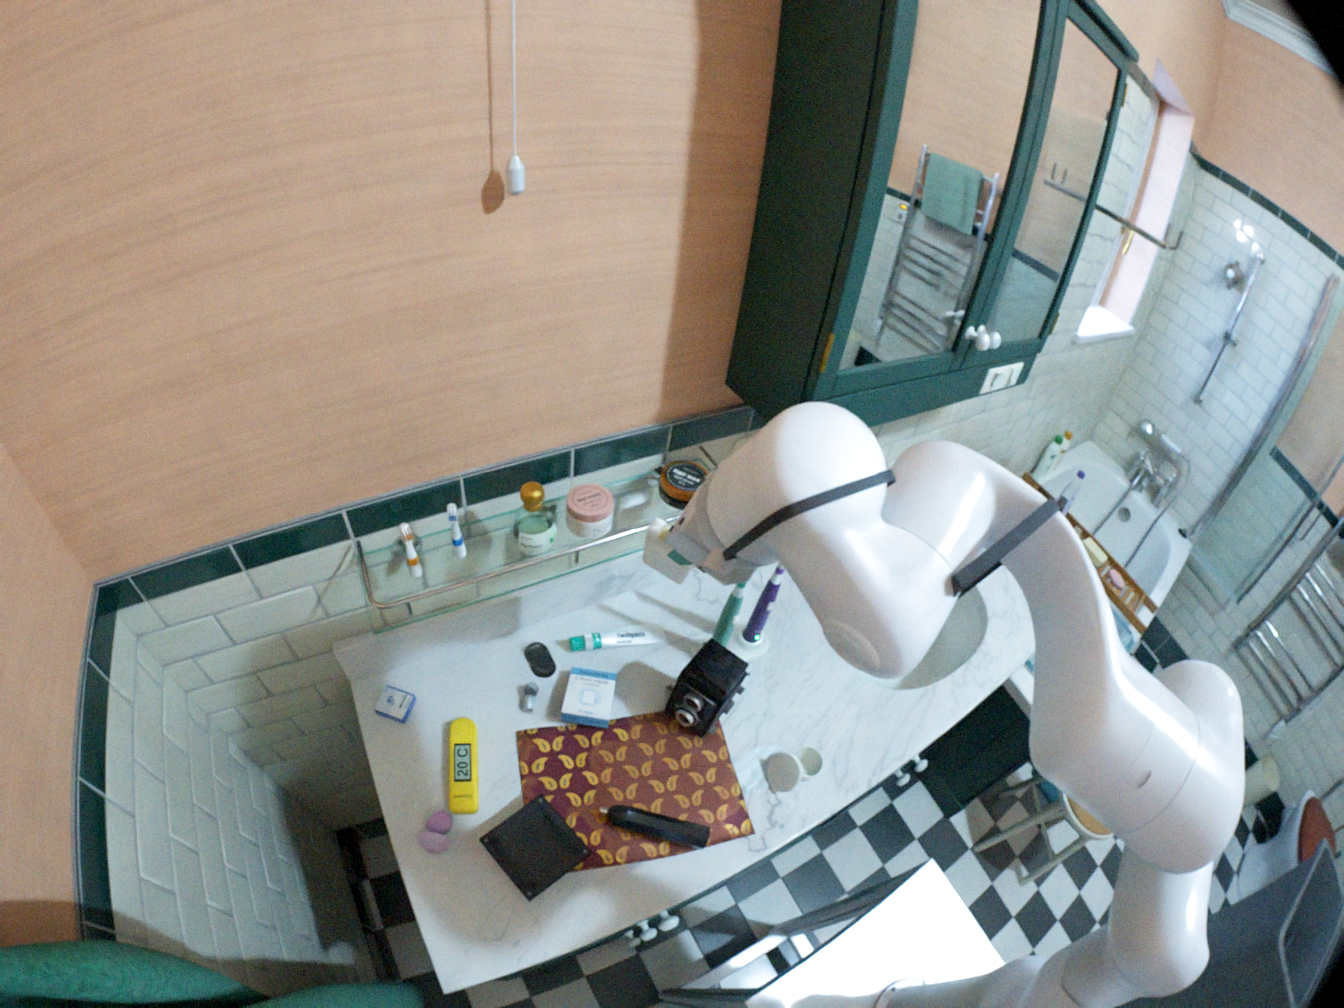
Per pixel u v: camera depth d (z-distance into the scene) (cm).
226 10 28.1
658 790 75.6
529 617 94.1
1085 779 19.7
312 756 101.5
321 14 32.0
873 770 76.1
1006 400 125.4
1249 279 94.1
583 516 71.5
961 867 130.4
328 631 80.0
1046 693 24.4
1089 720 19.8
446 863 67.5
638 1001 113.2
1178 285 130.7
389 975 112.5
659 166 54.1
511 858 65.7
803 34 43.1
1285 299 82.0
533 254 56.3
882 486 26.3
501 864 65.1
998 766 122.1
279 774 101.5
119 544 56.1
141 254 38.7
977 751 129.5
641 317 67.2
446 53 38.7
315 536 67.5
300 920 80.4
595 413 74.8
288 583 70.8
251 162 38.4
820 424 26.4
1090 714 19.8
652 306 66.7
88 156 30.3
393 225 48.3
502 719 83.5
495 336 61.3
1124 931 18.6
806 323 61.1
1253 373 107.1
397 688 86.4
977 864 130.0
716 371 78.3
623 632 93.2
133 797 49.1
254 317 48.2
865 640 26.2
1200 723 17.0
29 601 41.7
